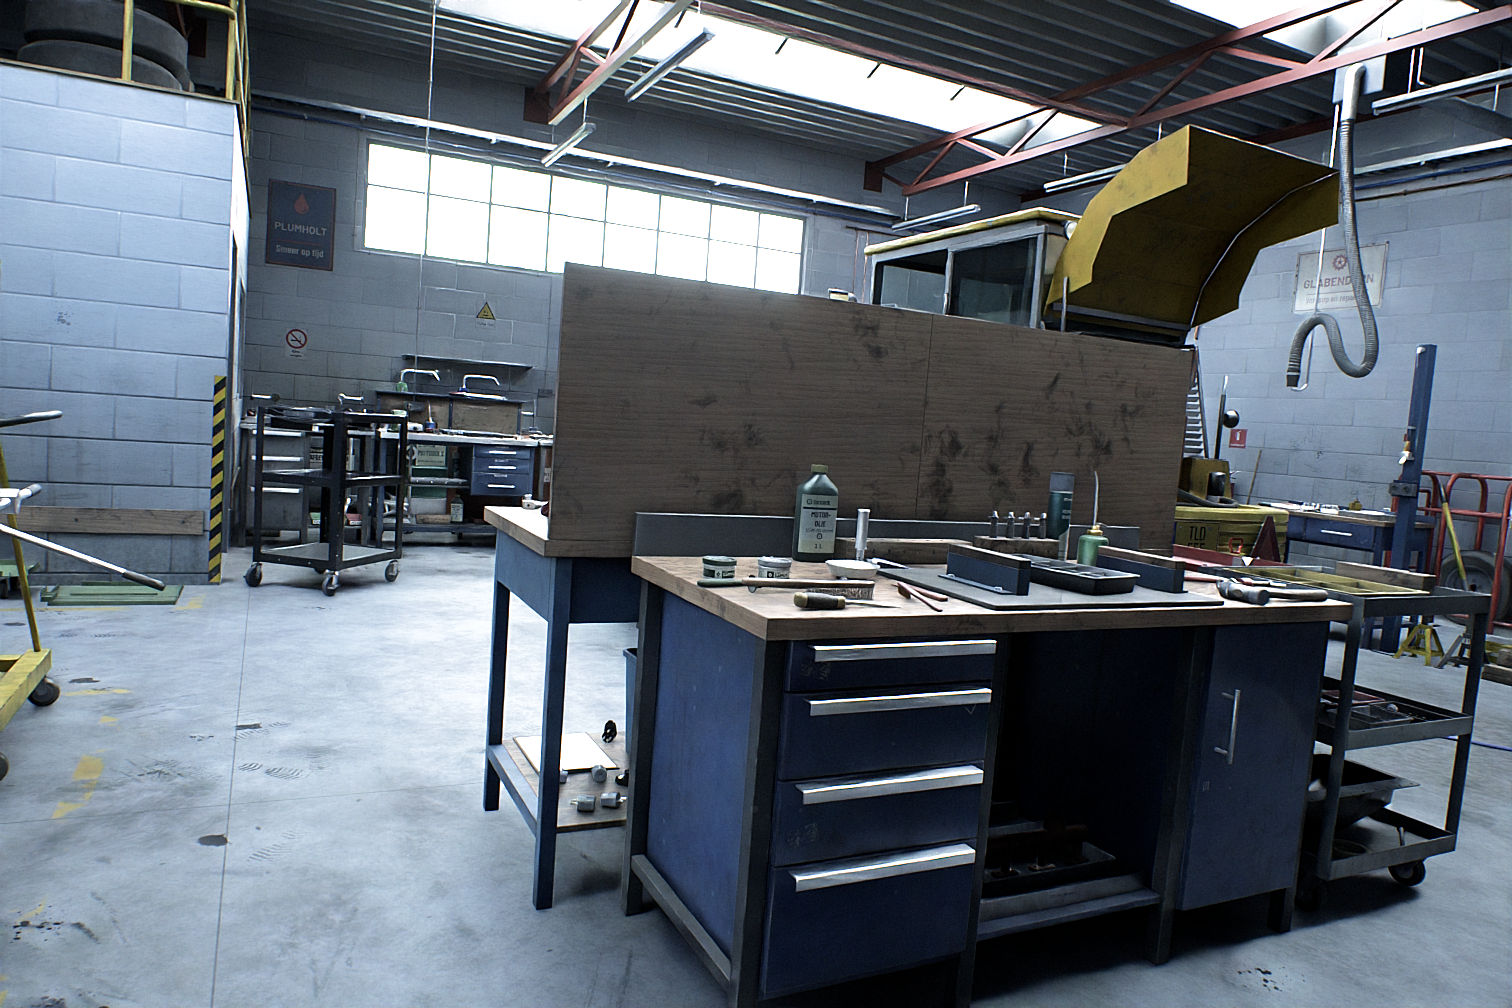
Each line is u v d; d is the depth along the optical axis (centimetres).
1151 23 778.0
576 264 219.2
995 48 848.0
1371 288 898.8
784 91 986.0
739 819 188.9
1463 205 829.6
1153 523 306.7
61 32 548.8
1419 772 389.3
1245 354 1016.0
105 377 541.2
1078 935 239.4
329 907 225.8
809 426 249.4
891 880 188.0
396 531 633.9
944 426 267.8
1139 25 774.6
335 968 201.8
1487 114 730.7
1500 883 286.7
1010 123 1108.1
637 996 200.7
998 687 196.9
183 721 341.5
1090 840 252.1
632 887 232.4
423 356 978.4
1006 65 887.6
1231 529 520.7
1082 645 256.9
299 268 956.8
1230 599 231.1
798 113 1072.8
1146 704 237.7
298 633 478.2
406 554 744.8
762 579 183.6
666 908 210.9
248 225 910.1
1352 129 668.7
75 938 204.3
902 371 259.9
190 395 560.4
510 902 234.9
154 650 428.0
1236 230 580.8
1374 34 760.9
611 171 1081.6
